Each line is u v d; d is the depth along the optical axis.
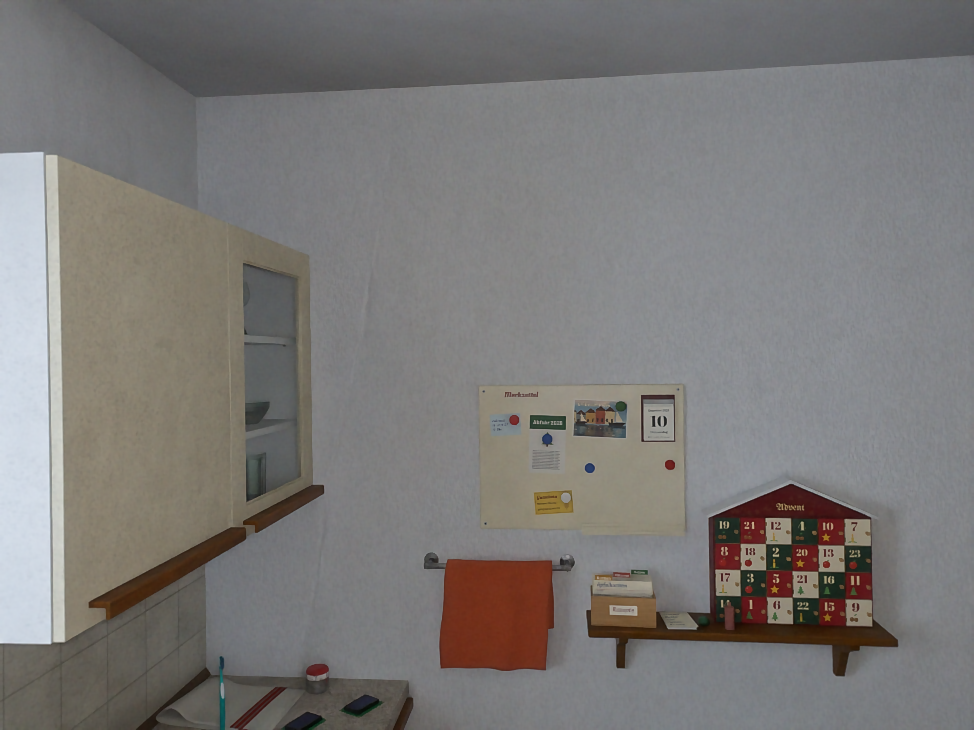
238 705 1.886
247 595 2.074
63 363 1.031
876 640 1.760
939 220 1.880
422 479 2.021
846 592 1.832
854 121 1.899
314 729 1.770
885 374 1.896
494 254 1.996
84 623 1.071
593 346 1.971
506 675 2.001
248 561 2.073
